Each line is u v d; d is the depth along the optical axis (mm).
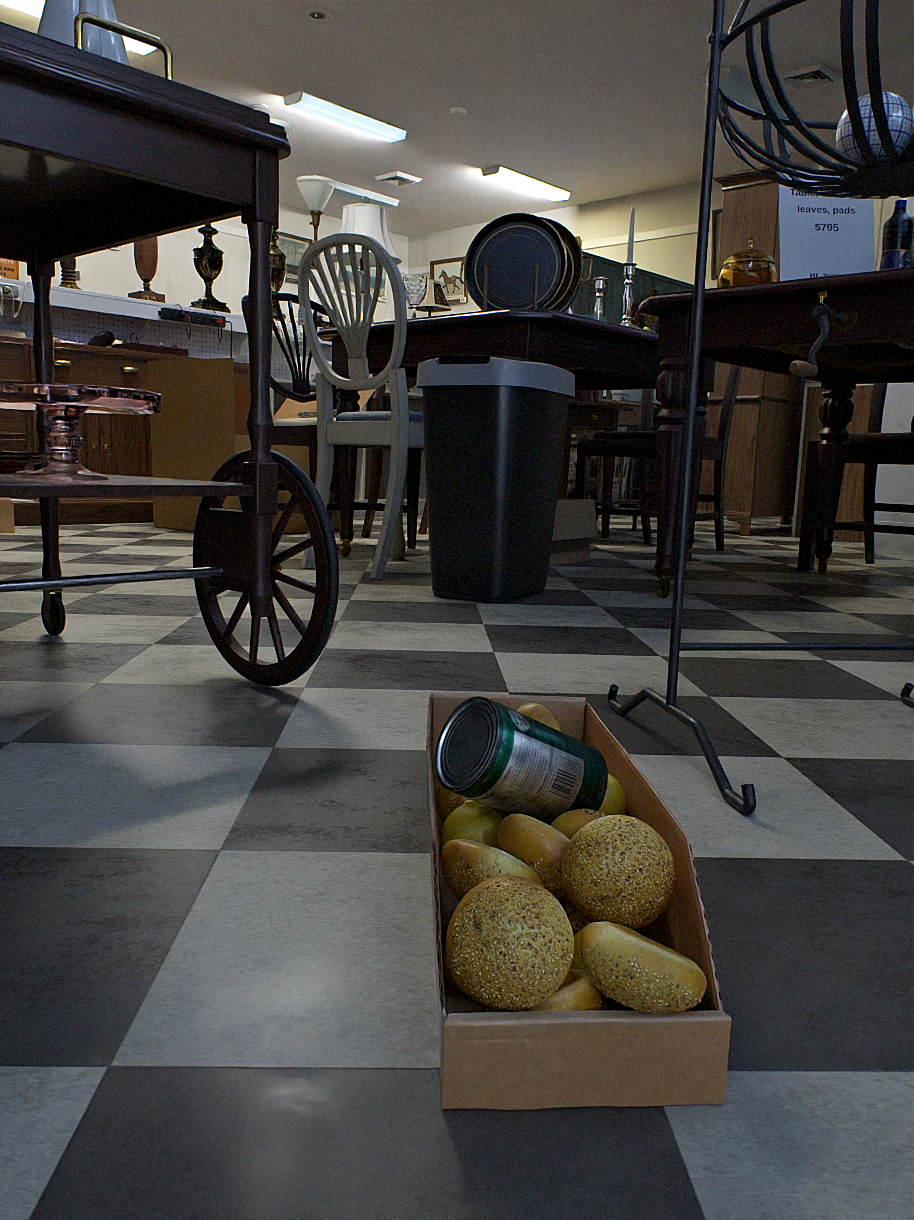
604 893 607
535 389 2302
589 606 2365
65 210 1574
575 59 7168
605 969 517
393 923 719
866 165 1064
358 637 1859
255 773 1047
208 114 1144
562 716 948
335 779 1036
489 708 689
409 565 3151
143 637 1790
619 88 7692
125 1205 442
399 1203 449
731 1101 529
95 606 2126
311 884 780
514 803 691
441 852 713
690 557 3603
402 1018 597
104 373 4413
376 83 7749
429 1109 514
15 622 1901
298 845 857
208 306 5158
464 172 10061
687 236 10293
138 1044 562
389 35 6863
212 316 4989
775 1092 537
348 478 3324
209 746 1138
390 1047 567
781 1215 449
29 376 4172
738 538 4882
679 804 993
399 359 2700
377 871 808
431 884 772
